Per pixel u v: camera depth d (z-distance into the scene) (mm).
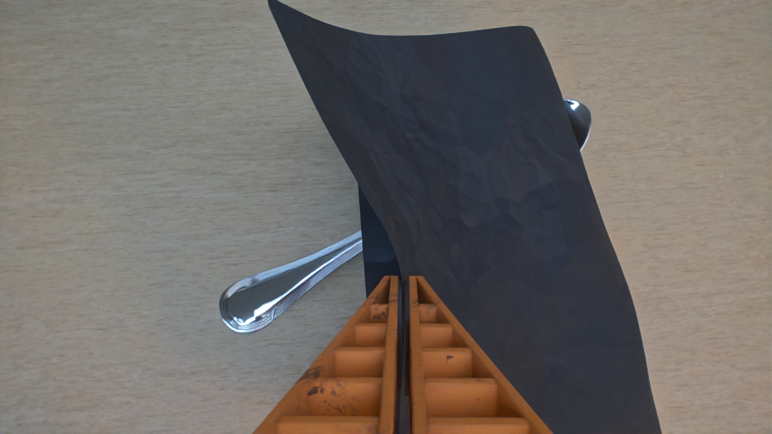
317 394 112
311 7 358
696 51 358
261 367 301
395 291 168
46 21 350
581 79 351
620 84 351
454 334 140
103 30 349
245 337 305
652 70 354
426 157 238
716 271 322
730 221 330
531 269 252
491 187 254
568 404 245
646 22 363
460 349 128
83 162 327
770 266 324
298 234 320
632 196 332
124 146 330
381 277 300
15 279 309
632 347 265
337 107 199
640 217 329
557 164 273
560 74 351
